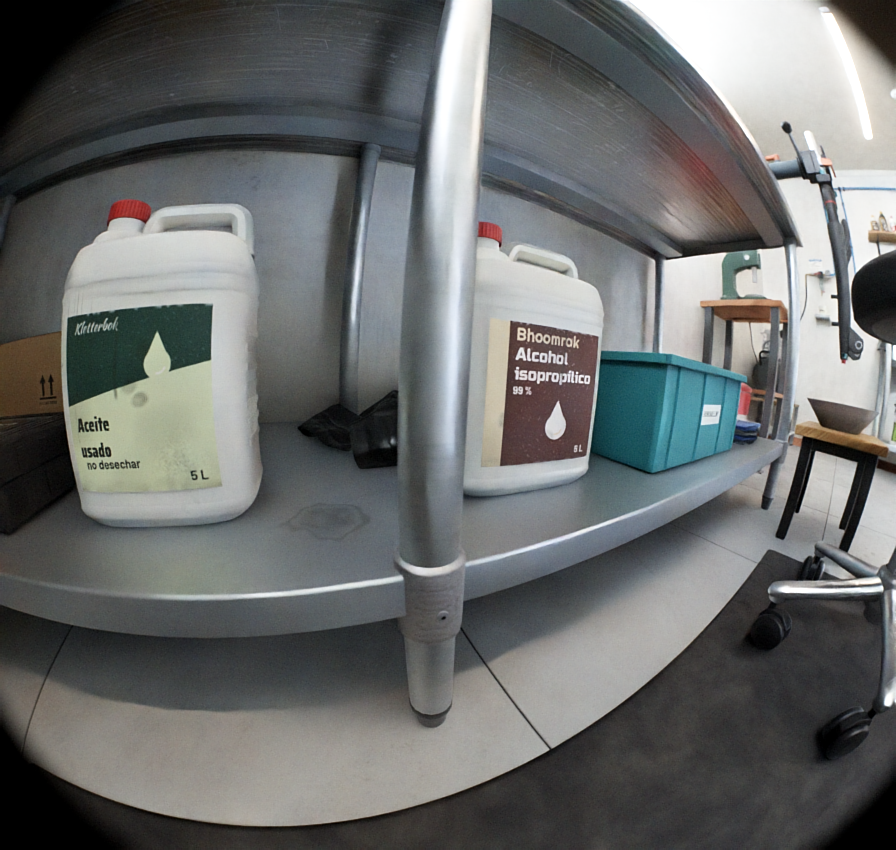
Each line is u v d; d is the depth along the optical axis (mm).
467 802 150
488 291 272
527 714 254
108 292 125
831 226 375
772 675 217
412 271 156
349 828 108
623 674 296
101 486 143
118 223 133
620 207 789
